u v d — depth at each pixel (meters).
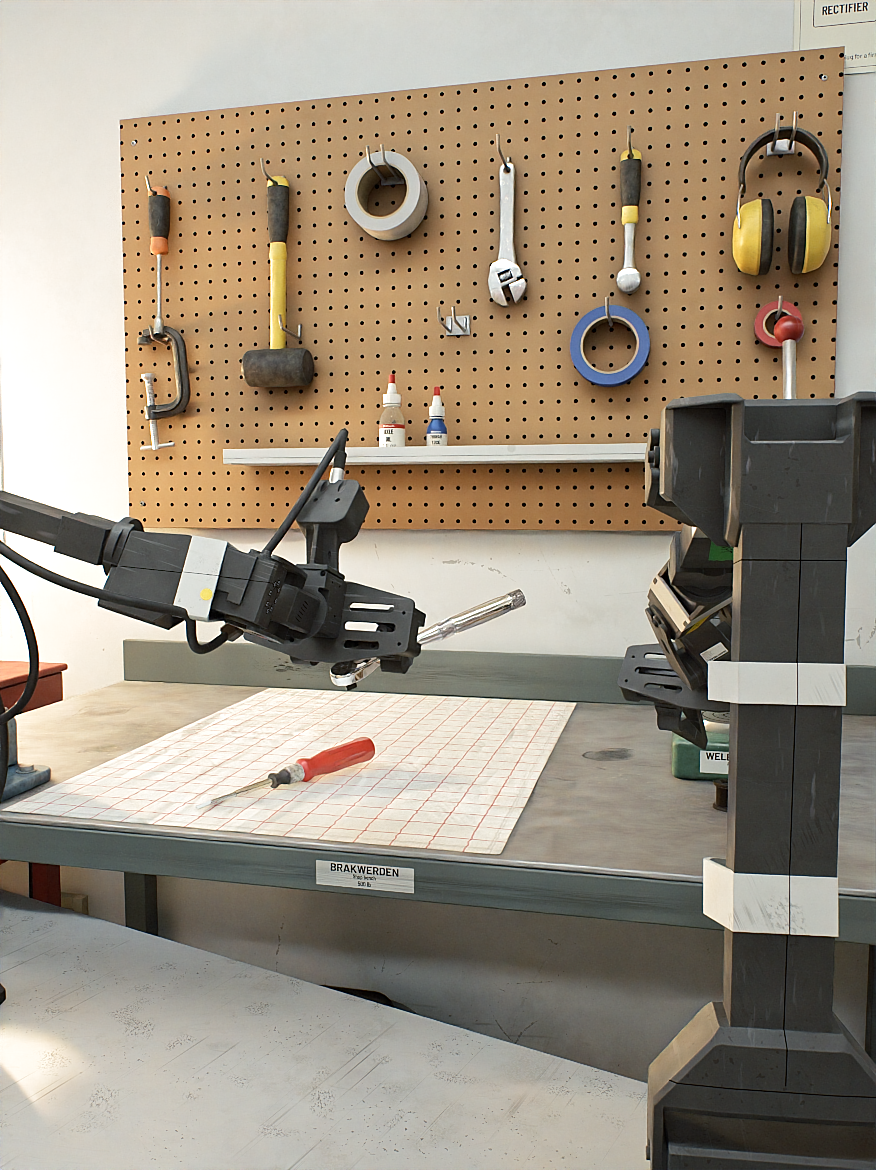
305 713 1.418
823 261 1.328
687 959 1.514
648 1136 0.428
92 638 1.713
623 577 1.489
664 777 1.091
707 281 1.405
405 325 1.514
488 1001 1.596
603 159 1.425
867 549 1.405
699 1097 0.404
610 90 1.415
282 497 1.585
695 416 0.409
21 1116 0.653
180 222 1.588
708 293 1.407
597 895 0.825
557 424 1.472
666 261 1.416
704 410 0.408
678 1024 1.525
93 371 1.671
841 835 0.900
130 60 1.609
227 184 1.564
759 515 0.389
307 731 1.305
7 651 1.756
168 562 0.683
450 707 1.456
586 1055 1.564
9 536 1.736
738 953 0.402
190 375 1.605
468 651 1.545
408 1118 0.652
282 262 1.521
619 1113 0.657
